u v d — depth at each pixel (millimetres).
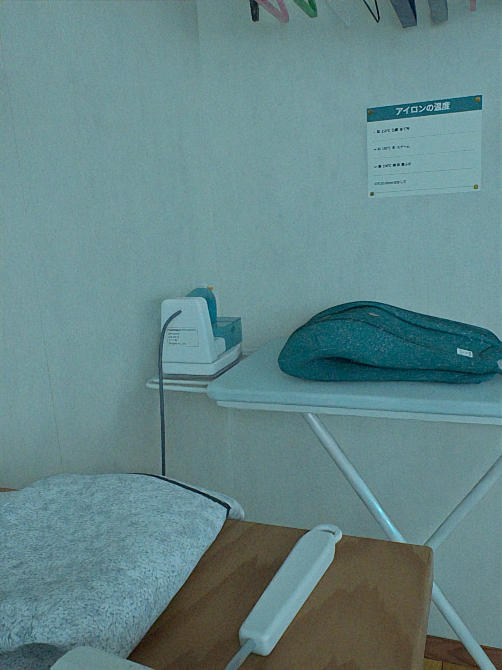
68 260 864
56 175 836
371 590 381
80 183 886
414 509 1311
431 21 1085
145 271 1062
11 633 312
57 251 841
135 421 1040
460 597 1320
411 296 1209
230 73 1237
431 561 411
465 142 1109
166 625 361
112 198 963
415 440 1275
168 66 1125
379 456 1312
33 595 330
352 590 382
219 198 1307
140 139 1038
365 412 837
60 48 839
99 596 325
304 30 1166
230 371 990
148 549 378
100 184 932
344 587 386
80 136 884
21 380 780
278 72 1202
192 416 1247
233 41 1220
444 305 1191
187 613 371
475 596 1307
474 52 1073
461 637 998
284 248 1281
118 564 357
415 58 1108
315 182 1226
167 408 1146
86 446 912
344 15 1135
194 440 1258
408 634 341
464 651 1336
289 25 1174
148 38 1057
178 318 996
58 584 341
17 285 770
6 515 438
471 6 982
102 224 939
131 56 1007
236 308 1353
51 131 825
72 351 876
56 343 843
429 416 806
